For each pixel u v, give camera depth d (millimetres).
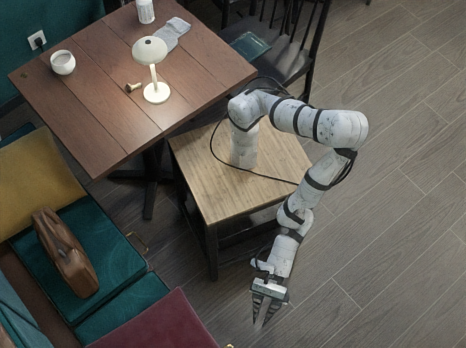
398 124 2549
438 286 2237
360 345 2139
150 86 1665
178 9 1823
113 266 1758
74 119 1635
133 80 1695
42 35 2318
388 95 2616
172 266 2255
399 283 2240
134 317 1611
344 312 2190
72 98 1667
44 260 1763
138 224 2326
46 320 1743
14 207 1711
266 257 2275
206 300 2202
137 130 1620
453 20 2851
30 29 2251
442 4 2901
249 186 1743
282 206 1411
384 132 2528
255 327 2162
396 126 2544
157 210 2352
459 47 2768
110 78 1699
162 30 1774
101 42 1760
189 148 1795
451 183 2429
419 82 2656
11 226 1718
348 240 2310
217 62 1727
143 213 2315
